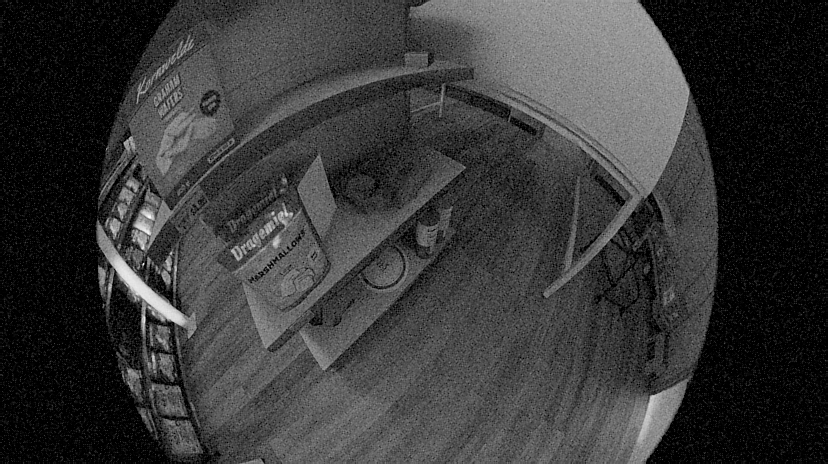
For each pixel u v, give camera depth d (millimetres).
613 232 444
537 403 599
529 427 535
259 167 422
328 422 589
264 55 257
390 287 770
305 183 402
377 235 534
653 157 190
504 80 501
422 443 557
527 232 1179
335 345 670
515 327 837
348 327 715
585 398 529
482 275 1010
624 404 359
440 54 594
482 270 1027
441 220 817
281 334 367
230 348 694
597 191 1553
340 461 481
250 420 494
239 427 443
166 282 630
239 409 508
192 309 756
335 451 509
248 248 254
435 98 2676
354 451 521
